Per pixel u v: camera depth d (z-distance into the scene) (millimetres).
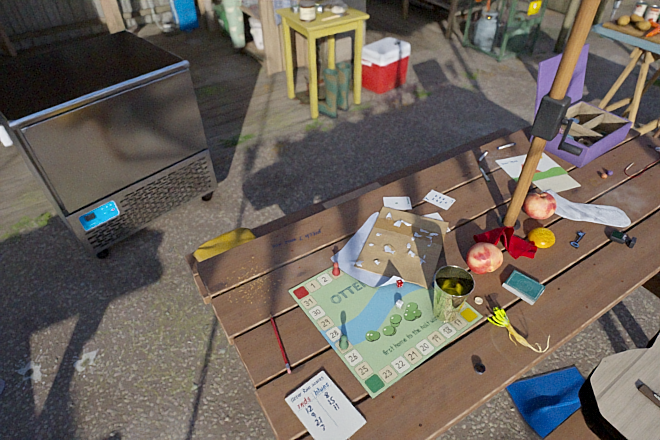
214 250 1569
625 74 2538
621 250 1207
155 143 2068
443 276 1026
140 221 2226
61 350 1819
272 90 3627
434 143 2971
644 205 1349
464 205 1365
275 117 3287
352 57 3950
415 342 1001
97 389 1687
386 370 950
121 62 1983
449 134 3055
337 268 1145
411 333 1019
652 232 1258
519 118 3210
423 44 4356
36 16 4395
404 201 1384
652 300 1952
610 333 1830
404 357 973
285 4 3357
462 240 1250
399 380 935
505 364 957
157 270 2152
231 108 3408
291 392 920
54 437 1548
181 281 2096
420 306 1076
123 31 2310
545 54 4125
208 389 1684
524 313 1057
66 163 1805
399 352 982
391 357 974
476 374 941
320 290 1120
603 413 1069
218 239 1617
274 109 3379
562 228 1279
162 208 2319
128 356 1796
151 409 1626
